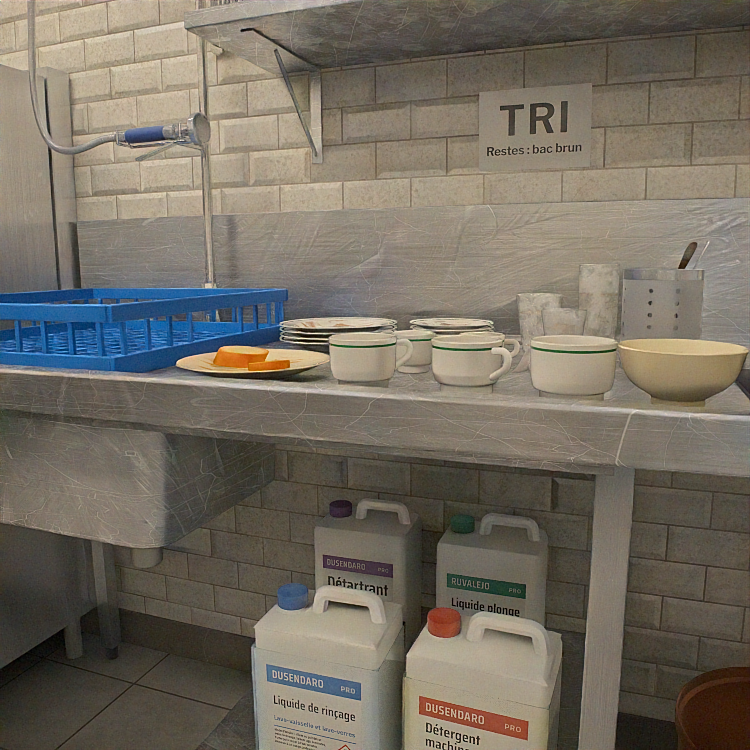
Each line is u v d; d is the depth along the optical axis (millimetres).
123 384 812
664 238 1195
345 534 1231
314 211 1422
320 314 1454
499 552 1137
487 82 1282
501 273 1306
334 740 890
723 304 1178
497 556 1136
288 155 1448
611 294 1241
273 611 937
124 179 1606
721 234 1161
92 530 1012
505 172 1297
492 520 1185
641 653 1348
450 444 678
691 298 874
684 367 649
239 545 1653
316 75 1389
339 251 1416
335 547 1240
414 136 1347
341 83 1383
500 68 1270
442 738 832
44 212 1574
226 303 1132
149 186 1584
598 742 714
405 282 1376
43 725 1489
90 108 1610
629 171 1220
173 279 1572
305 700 894
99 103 1598
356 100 1377
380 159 1379
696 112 1166
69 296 1437
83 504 1009
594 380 690
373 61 1336
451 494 1438
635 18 1088
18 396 877
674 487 1277
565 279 1266
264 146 1465
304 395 727
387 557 1210
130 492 971
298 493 1571
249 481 1205
